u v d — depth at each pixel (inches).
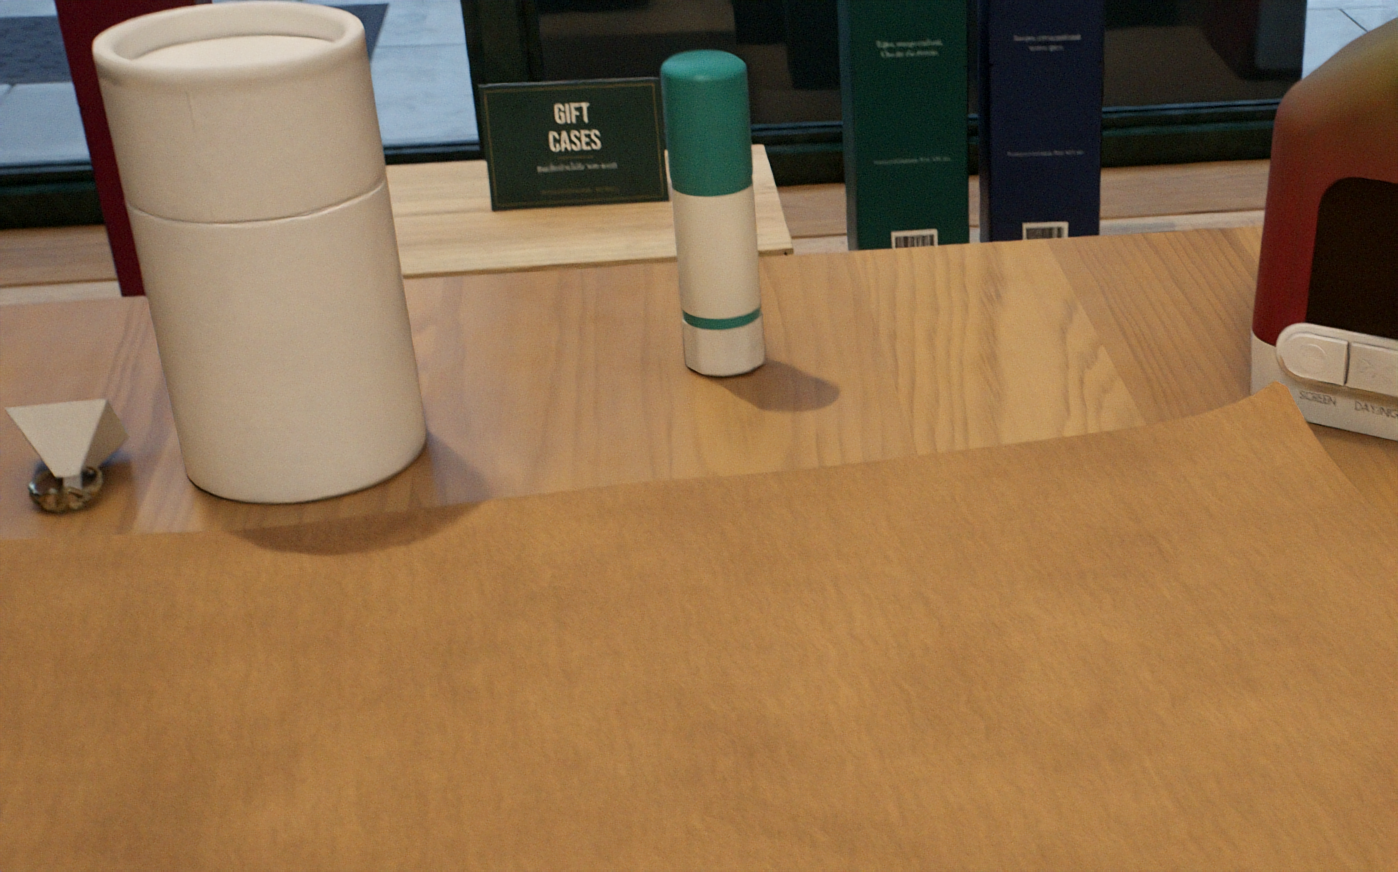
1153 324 26.17
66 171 75.57
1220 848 16.60
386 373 21.60
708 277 23.83
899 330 25.83
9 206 75.02
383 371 21.55
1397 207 22.09
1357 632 19.58
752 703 18.15
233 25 21.30
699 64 22.92
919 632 19.41
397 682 18.27
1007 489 22.01
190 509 21.33
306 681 18.25
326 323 20.78
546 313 26.07
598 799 16.81
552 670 18.49
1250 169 84.12
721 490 21.70
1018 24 66.33
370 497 21.64
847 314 26.25
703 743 17.55
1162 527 21.34
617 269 27.43
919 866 16.30
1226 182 82.64
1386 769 17.61
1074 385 24.49
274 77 19.49
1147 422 23.64
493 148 66.52
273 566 19.93
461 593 19.65
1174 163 84.73
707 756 17.38
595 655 18.72
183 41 21.07
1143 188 81.80
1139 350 25.44
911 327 25.92
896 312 26.34
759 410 23.71
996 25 66.23
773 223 66.60
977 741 17.85
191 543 20.19
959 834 16.69
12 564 19.39
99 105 60.95
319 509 21.39
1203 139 84.51
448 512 21.04
